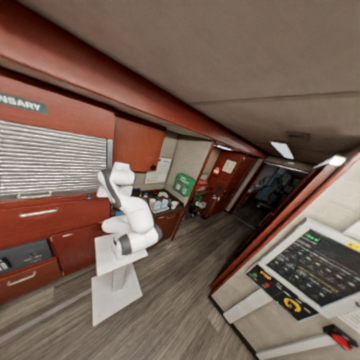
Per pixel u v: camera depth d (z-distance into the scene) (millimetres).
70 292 1181
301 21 195
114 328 1039
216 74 385
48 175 723
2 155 576
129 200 526
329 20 185
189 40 285
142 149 1095
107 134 769
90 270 1393
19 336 895
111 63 452
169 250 1900
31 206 733
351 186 603
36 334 920
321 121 518
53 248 990
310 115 491
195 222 2762
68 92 576
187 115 787
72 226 967
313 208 709
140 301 1245
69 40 372
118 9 254
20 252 864
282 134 870
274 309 919
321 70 274
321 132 641
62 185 795
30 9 314
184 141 1583
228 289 1205
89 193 924
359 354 641
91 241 1176
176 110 719
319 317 740
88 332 987
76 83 427
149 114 651
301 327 810
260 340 1023
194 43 290
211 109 729
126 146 992
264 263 842
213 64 344
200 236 2369
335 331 674
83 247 1156
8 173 619
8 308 1002
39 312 1021
